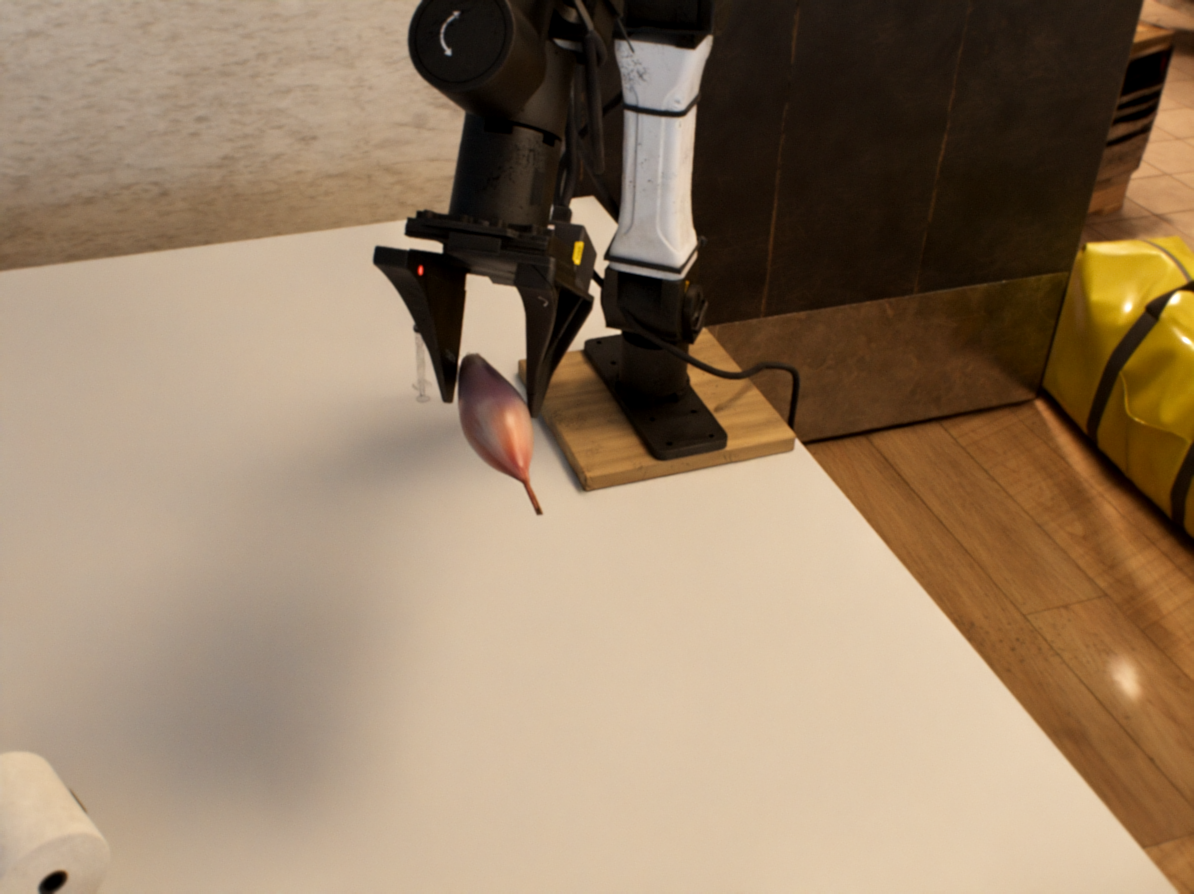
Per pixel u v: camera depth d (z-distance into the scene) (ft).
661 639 3.077
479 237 2.191
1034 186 7.268
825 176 6.768
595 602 3.180
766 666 3.010
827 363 7.504
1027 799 2.703
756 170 6.609
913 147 6.847
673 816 2.645
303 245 4.764
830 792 2.706
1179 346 7.078
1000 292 7.634
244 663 2.979
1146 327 7.299
